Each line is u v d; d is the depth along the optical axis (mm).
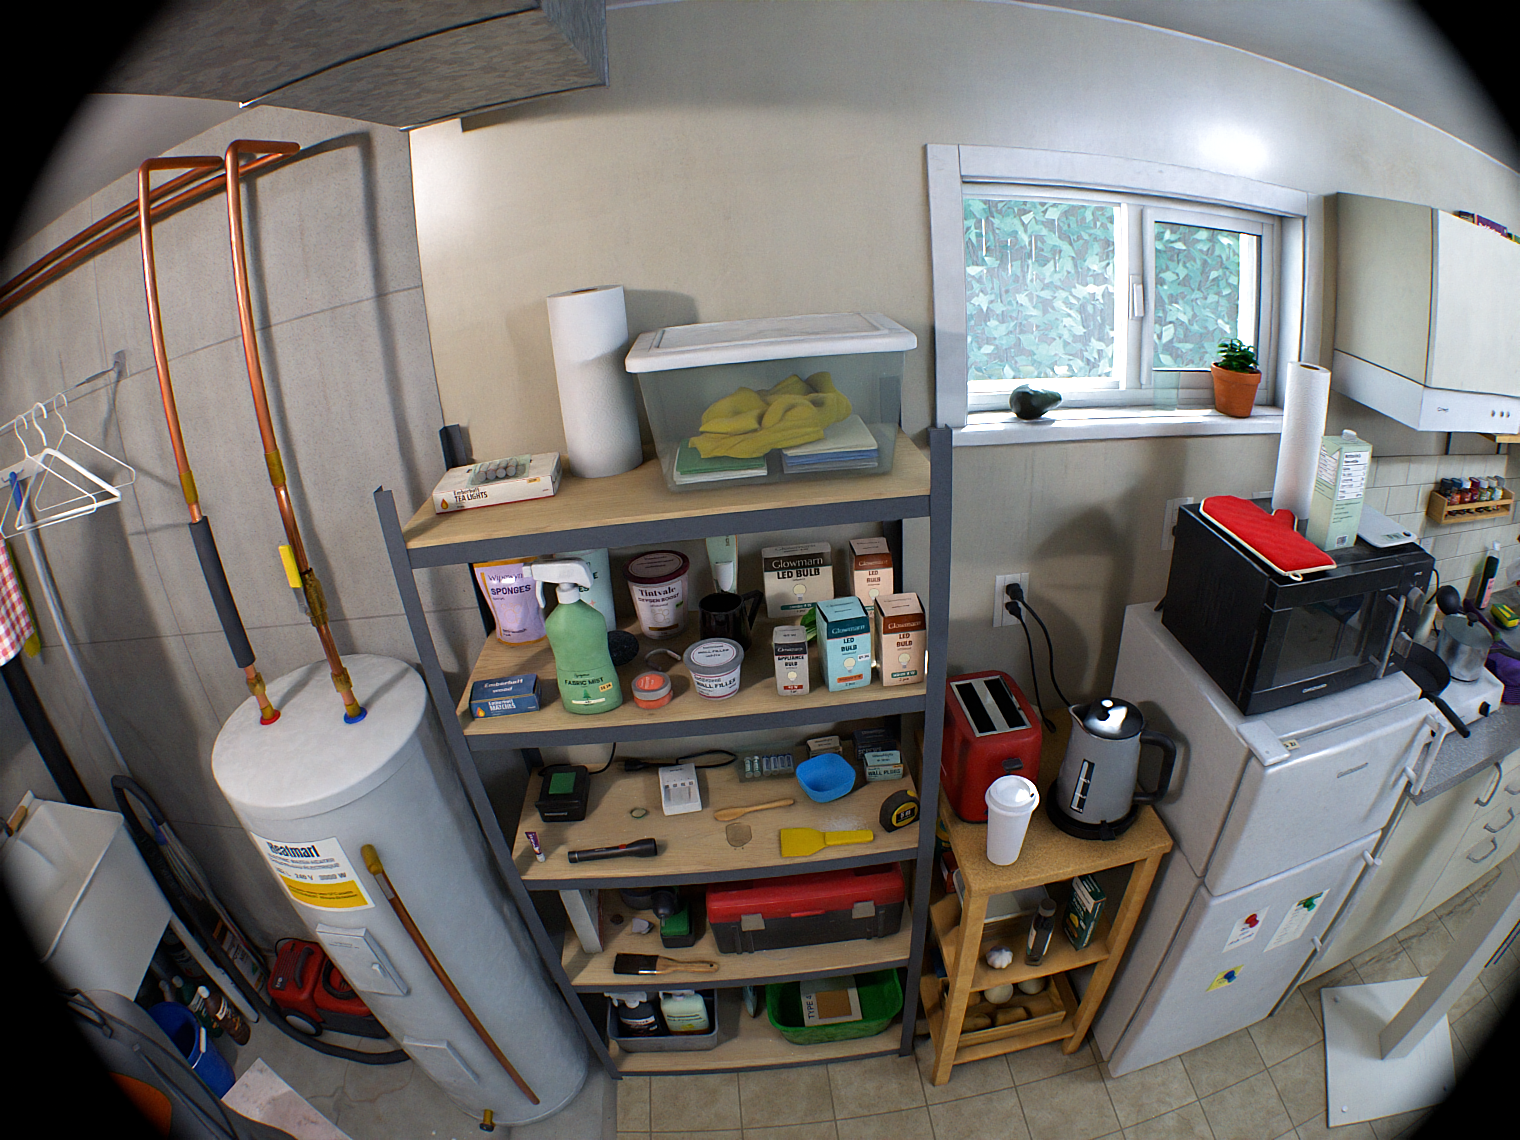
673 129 1083
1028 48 1051
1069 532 1460
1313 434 1124
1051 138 1128
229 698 1446
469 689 1228
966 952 1305
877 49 1046
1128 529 1470
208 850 1660
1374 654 1092
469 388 1233
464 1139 1417
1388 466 1462
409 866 1122
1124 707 1253
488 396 1243
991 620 1529
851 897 1448
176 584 1310
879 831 1350
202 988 1455
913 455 1149
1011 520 1437
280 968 1648
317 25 380
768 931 1476
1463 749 1164
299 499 1273
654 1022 1658
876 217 1177
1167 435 1357
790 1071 1674
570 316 1047
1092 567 1499
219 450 1205
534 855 1323
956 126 1114
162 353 849
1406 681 1118
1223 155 1142
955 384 1300
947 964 1438
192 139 922
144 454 1176
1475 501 1478
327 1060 1563
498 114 1033
